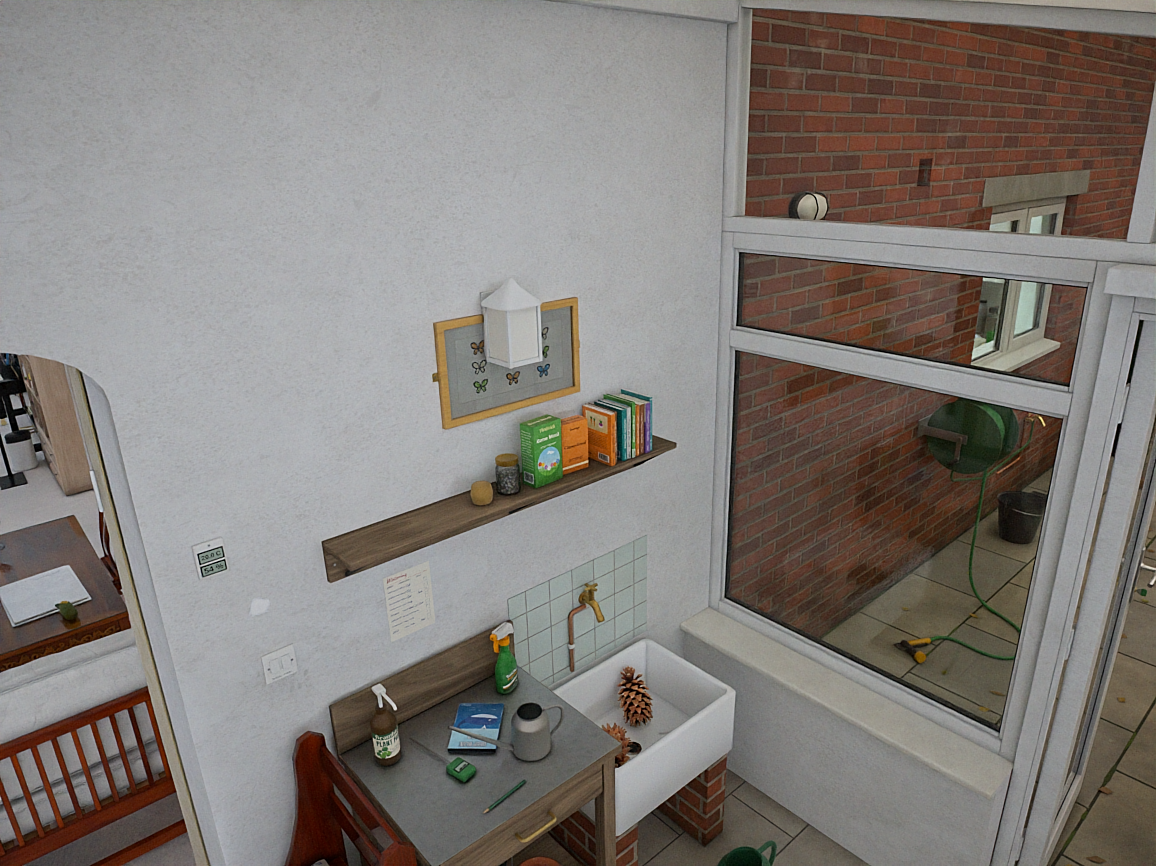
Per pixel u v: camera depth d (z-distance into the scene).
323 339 1.880
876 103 3.214
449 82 1.934
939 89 3.531
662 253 2.583
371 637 2.181
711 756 2.661
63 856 2.845
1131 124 5.463
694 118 2.531
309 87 1.715
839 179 3.164
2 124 1.373
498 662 2.365
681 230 2.617
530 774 2.072
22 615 3.384
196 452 1.744
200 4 1.535
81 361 1.550
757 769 3.068
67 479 6.009
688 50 2.442
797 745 2.871
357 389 1.972
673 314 2.691
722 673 3.089
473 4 1.925
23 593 3.562
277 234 1.748
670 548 3.001
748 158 2.757
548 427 2.258
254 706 1.990
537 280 2.267
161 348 1.644
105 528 4.254
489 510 2.149
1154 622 4.046
